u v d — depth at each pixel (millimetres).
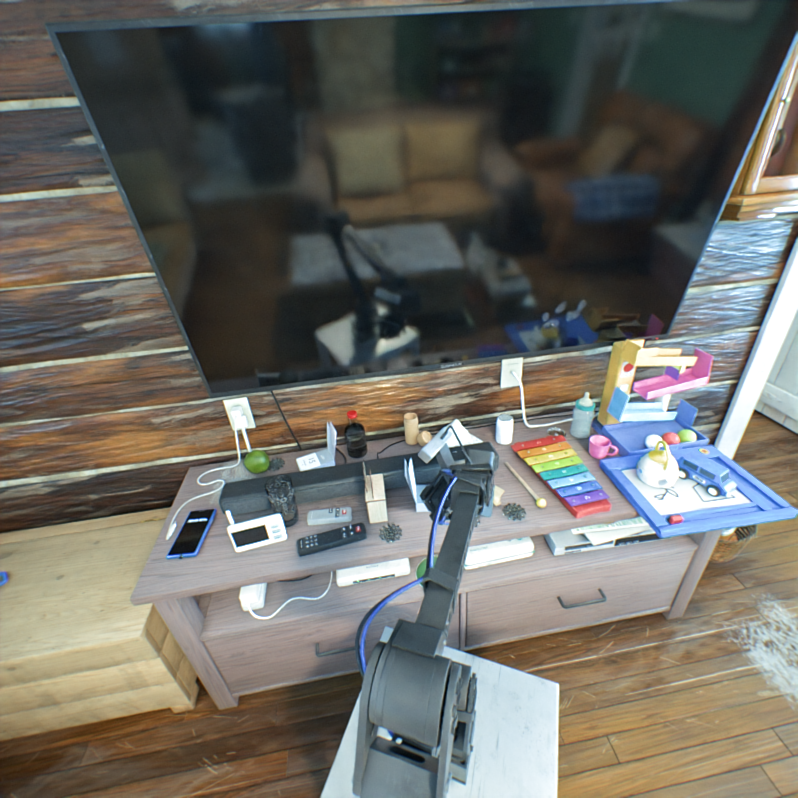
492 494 818
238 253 871
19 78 831
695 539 1185
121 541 1250
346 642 1156
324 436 1370
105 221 975
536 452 1187
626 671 1234
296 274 919
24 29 799
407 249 923
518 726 756
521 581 1134
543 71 754
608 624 1358
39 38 807
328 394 1293
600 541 1116
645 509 982
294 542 1003
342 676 1278
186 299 915
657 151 876
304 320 992
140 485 1353
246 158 766
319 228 865
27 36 804
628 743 1086
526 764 708
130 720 1216
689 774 1025
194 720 1204
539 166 857
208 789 1066
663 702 1159
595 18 718
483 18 694
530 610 1215
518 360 1323
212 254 864
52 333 1083
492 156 831
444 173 836
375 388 1304
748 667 1219
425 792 357
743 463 1968
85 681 1083
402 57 710
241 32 658
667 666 1237
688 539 1197
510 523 1006
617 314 1131
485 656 1299
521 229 936
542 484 1115
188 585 920
